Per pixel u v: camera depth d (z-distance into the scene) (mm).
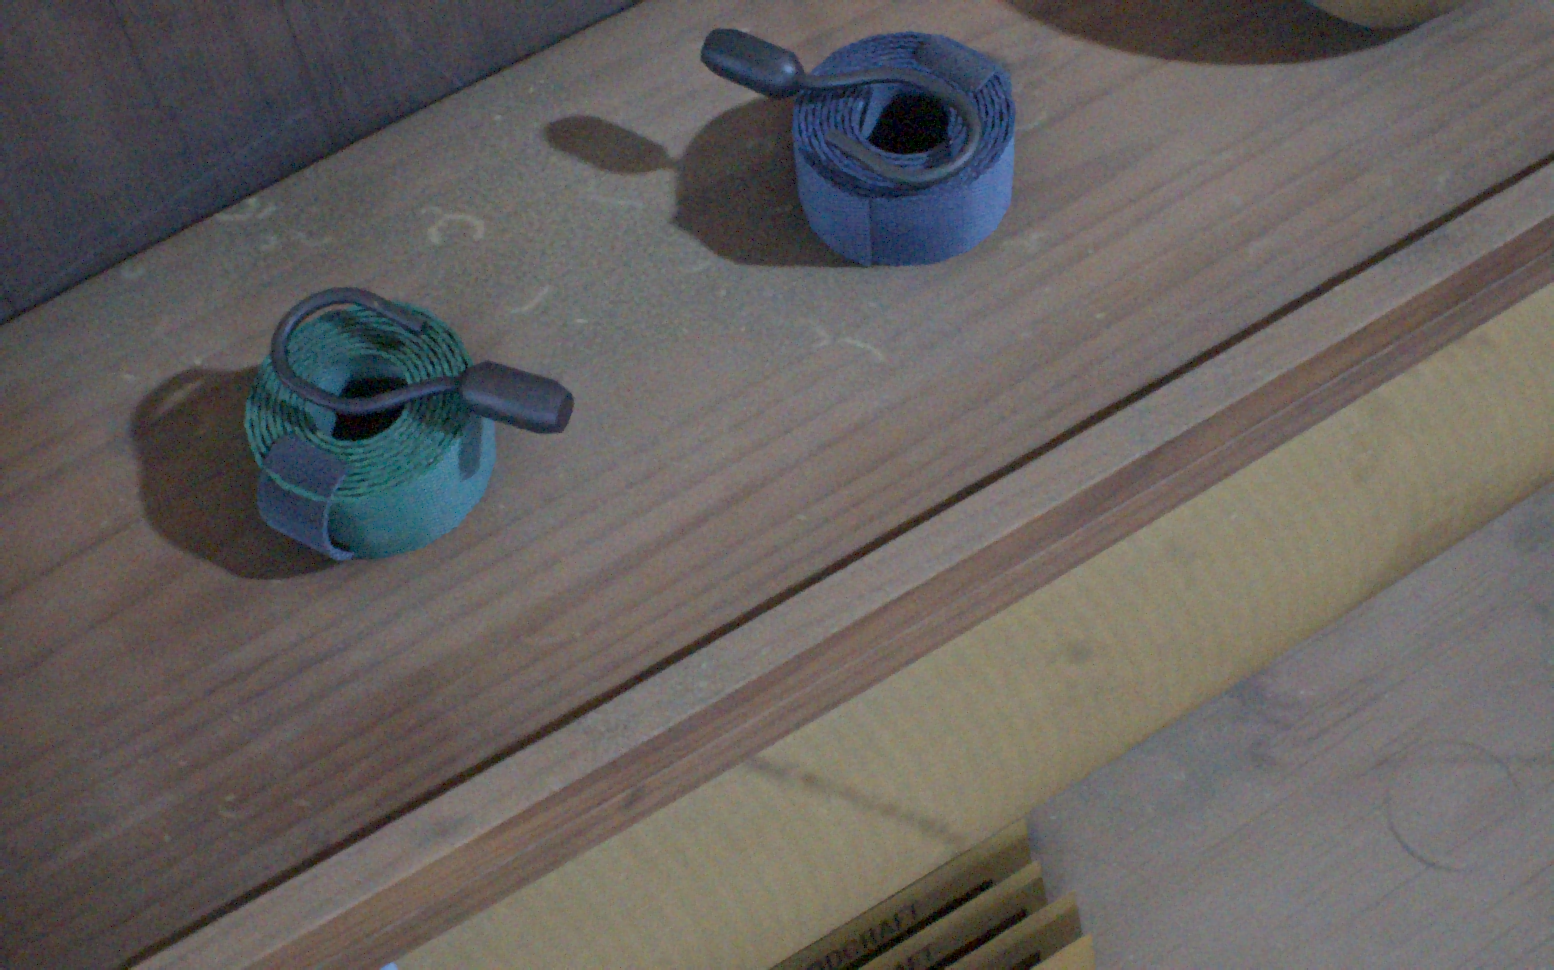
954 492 468
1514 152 509
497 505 473
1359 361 478
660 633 454
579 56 539
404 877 410
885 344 489
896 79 488
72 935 425
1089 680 662
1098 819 1100
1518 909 1061
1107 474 448
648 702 426
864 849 647
